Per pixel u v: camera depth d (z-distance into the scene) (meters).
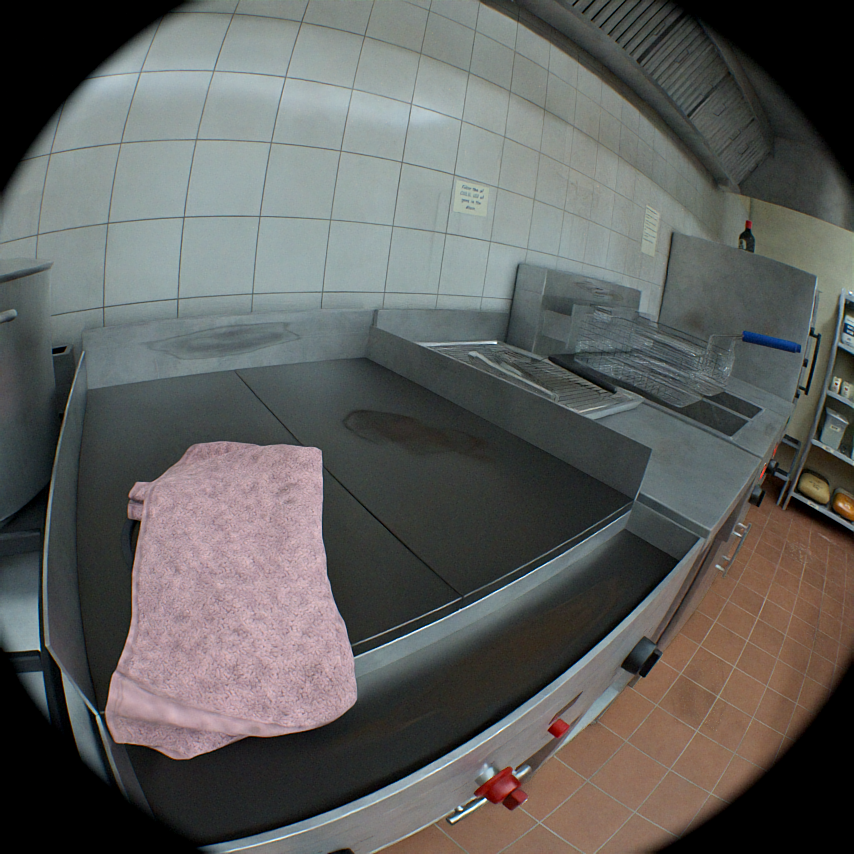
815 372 2.434
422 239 0.971
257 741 0.221
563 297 1.200
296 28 0.564
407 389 0.794
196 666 0.216
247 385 0.714
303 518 0.322
